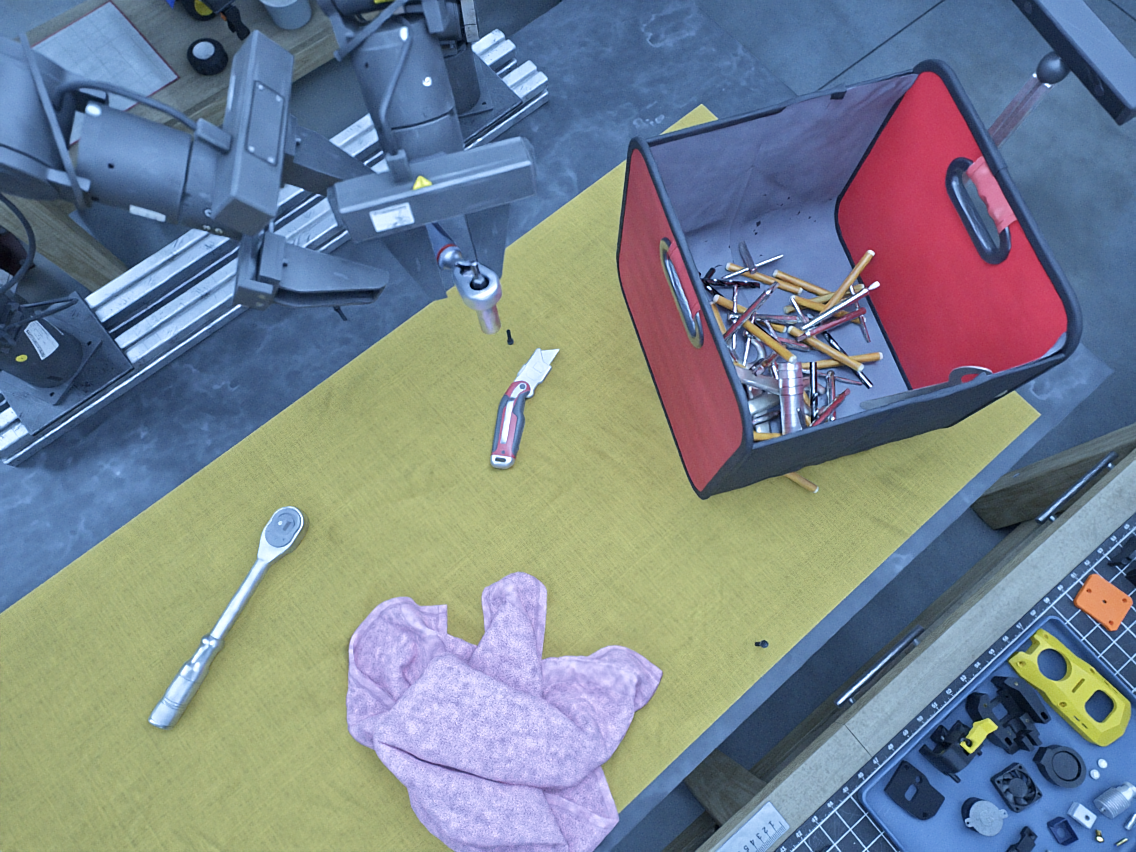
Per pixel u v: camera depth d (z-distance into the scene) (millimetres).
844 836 830
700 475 772
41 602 795
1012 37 2094
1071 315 599
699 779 1284
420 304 898
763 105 981
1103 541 927
